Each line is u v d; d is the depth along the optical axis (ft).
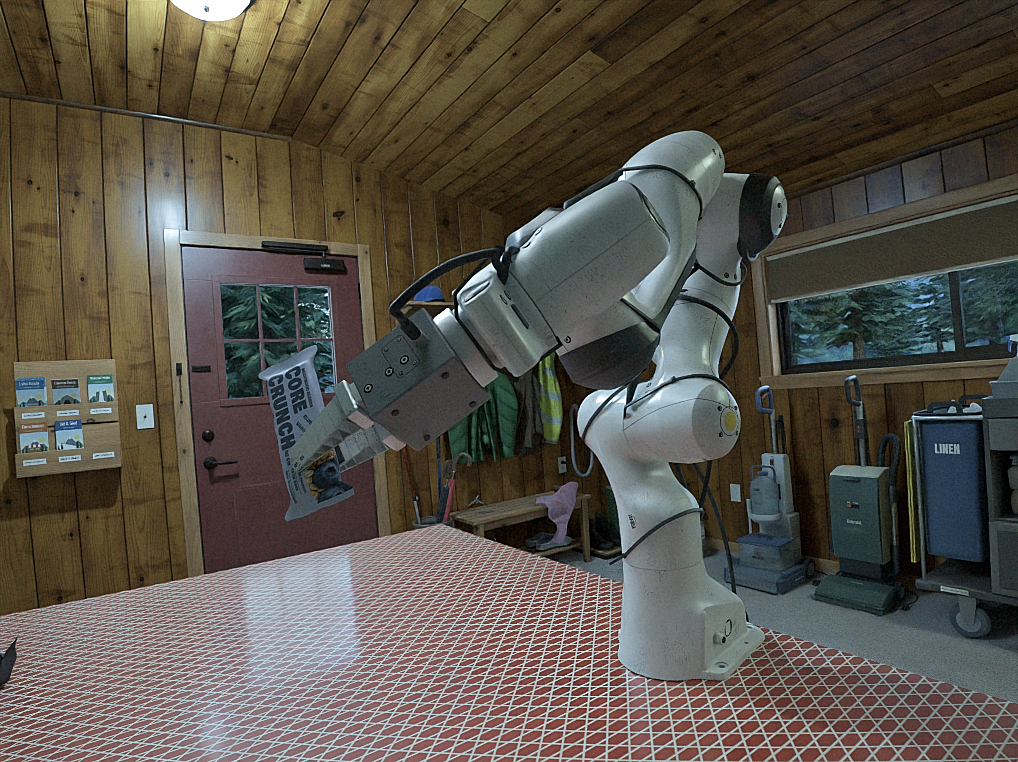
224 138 9.361
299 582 4.024
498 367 1.487
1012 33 6.091
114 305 8.338
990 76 6.817
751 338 11.339
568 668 2.486
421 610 3.323
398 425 1.439
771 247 10.806
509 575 3.850
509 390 11.578
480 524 10.566
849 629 7.844
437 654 2.726
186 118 8.966
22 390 7.423
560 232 1.397
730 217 2.462
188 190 9.006
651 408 2.312
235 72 7.844
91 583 7.971
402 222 11.218
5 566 7.398
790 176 9.830
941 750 1.690
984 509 7.061
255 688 2.490
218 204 9.264
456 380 1.430
